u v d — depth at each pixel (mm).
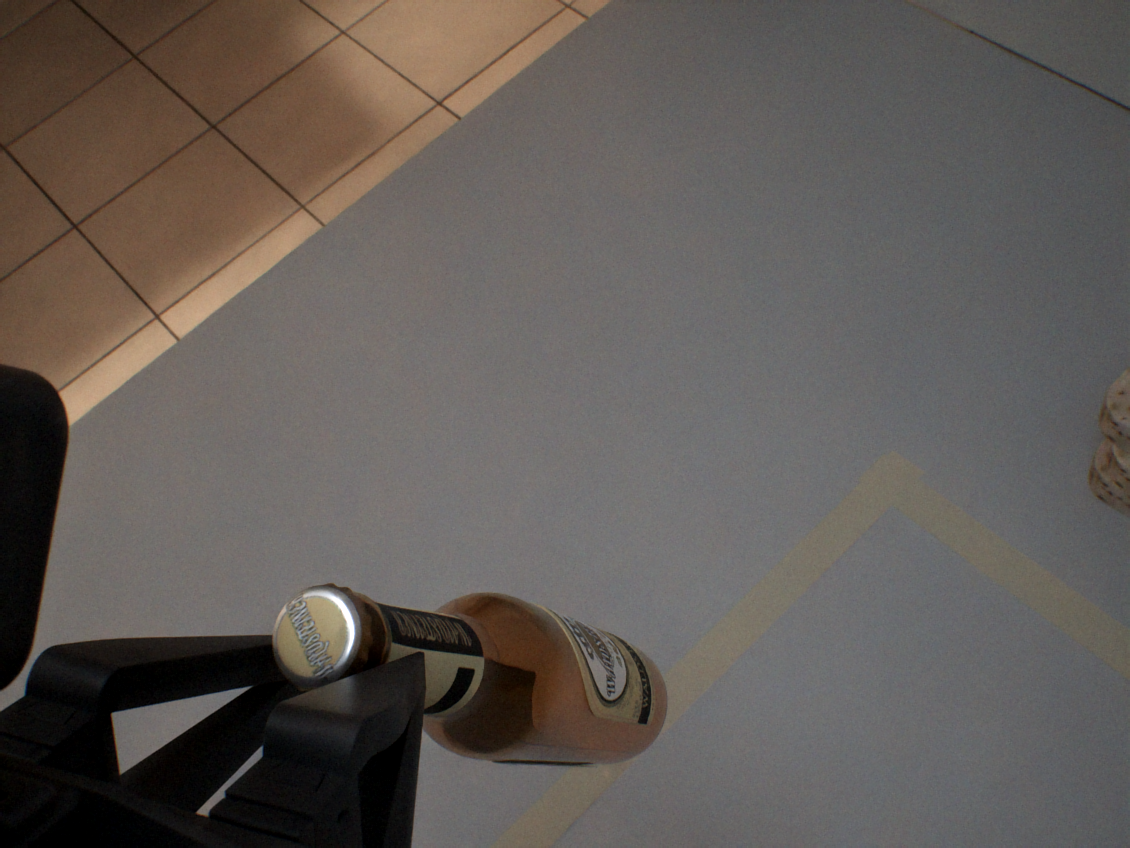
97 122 2439
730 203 817
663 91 883
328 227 878
